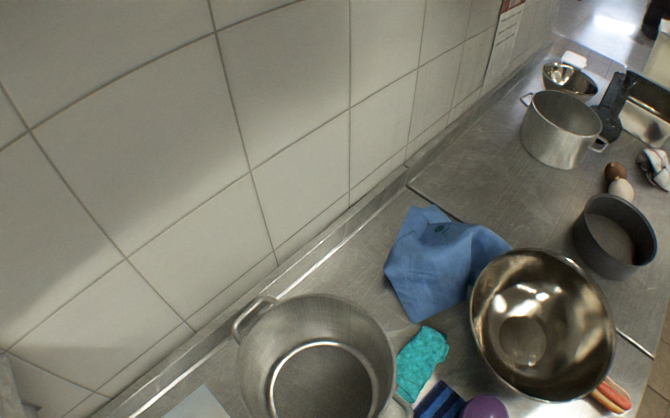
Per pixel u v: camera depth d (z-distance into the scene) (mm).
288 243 647
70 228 307
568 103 912
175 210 407
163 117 330
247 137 433
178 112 340
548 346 560
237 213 497
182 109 342
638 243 674
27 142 235
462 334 601
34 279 296
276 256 640
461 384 541
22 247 272
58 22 207
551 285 601
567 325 566
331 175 628
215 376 568
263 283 625
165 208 394
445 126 917
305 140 521
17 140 227
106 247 354
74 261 328
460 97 889
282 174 525
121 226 357
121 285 398
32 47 202
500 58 958
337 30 439
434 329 590
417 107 732
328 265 714
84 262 339
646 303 591
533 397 460
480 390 530
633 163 881
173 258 446
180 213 416
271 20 358
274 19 360
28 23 190
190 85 333
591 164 881
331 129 553
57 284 322
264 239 583
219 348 603
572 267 565
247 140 435
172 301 489
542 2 1026
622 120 966
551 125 803
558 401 410
